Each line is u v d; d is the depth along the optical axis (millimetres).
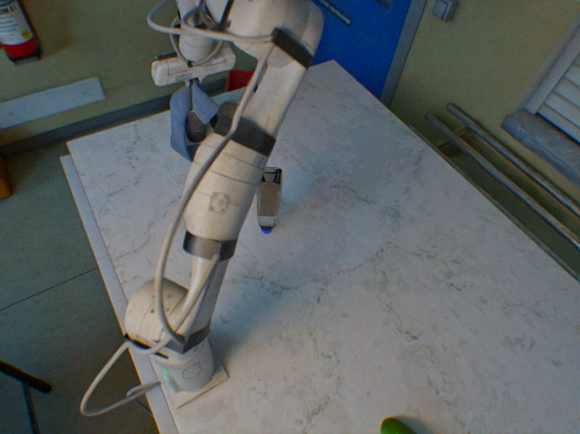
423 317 889
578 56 1220
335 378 797
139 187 1060
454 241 1022
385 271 955
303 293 905
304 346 832
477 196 1122
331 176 1131
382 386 793
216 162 470
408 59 1702
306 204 1063
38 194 2135
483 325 887
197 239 485
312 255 968
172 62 858
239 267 935
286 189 1090
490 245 1022
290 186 1098
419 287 934
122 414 1526
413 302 910
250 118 485
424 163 1189
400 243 1007
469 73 1472
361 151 1201
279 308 880
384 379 802
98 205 1015
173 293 529
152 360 794
